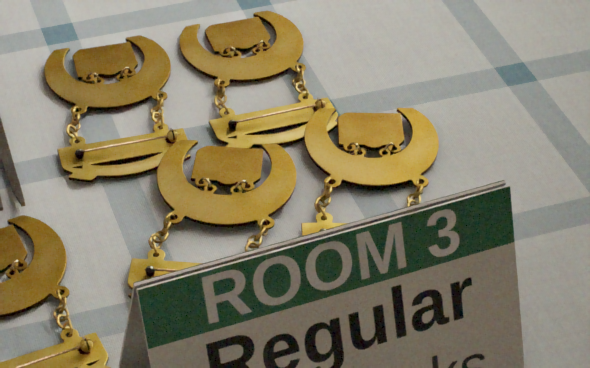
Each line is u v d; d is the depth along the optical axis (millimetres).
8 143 507
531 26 569
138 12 569
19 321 443
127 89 528
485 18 572
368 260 394
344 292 394
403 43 557
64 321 444
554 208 488
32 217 475
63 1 574
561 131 519
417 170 497
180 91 531
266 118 517
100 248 468
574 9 579
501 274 412
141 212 482
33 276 455
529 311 452
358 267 394
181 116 520
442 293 406
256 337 388
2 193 487
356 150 503
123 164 496
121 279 458
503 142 514
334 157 500
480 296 411
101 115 520
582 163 506
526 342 442
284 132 511
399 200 489
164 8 571
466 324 412
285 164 496
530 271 465
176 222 473
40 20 564
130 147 503
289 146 509
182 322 378
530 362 435
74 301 450
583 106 531
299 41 553
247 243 466
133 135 512
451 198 402
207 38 554
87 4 572
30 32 557
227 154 498
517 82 541
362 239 392
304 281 389
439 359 412
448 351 412
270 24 562
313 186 494
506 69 547
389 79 540
